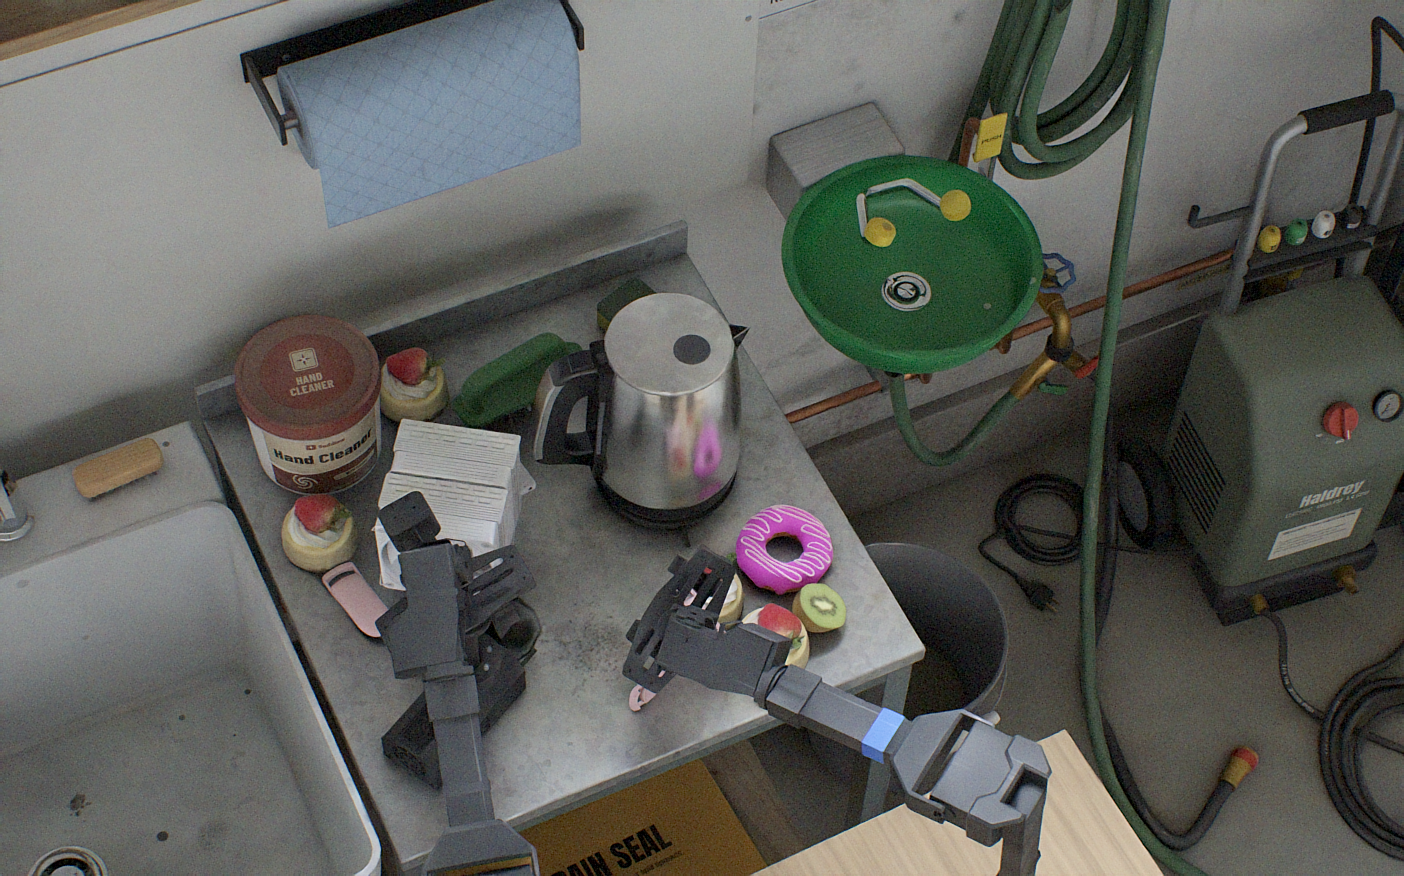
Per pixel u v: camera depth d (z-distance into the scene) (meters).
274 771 2.858
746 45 2.797
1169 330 3.734
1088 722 3.489
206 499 2.698
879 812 2.960
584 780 2.522
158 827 2.814
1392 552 3.749
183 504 2.692
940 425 3.647
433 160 2.492
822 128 2.961
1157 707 3.585
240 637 2.877
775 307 3.251
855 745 2.262
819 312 2.805
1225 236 3.638
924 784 2.227
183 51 2.422
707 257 3.094
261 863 2.793
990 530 3.746
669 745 2.547
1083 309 3.525
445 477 2.534
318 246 2.740
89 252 2.585
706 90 2.828
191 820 2.820
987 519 3.757
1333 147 3.575
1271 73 3.344
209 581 2.795
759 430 2.773
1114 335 3.220
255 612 2.721
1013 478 3.801
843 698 2.281
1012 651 3.629
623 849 3.152
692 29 2.734
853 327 2.881
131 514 2.682
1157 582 3.704
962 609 3.442
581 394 2.542
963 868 2.638
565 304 2.863
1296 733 3.569
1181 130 3.356
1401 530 3.772
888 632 2.632
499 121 2.491
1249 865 3.449
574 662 2.598
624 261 2.870
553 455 2.620
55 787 2.837
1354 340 3.342
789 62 2.862
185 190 2.576
